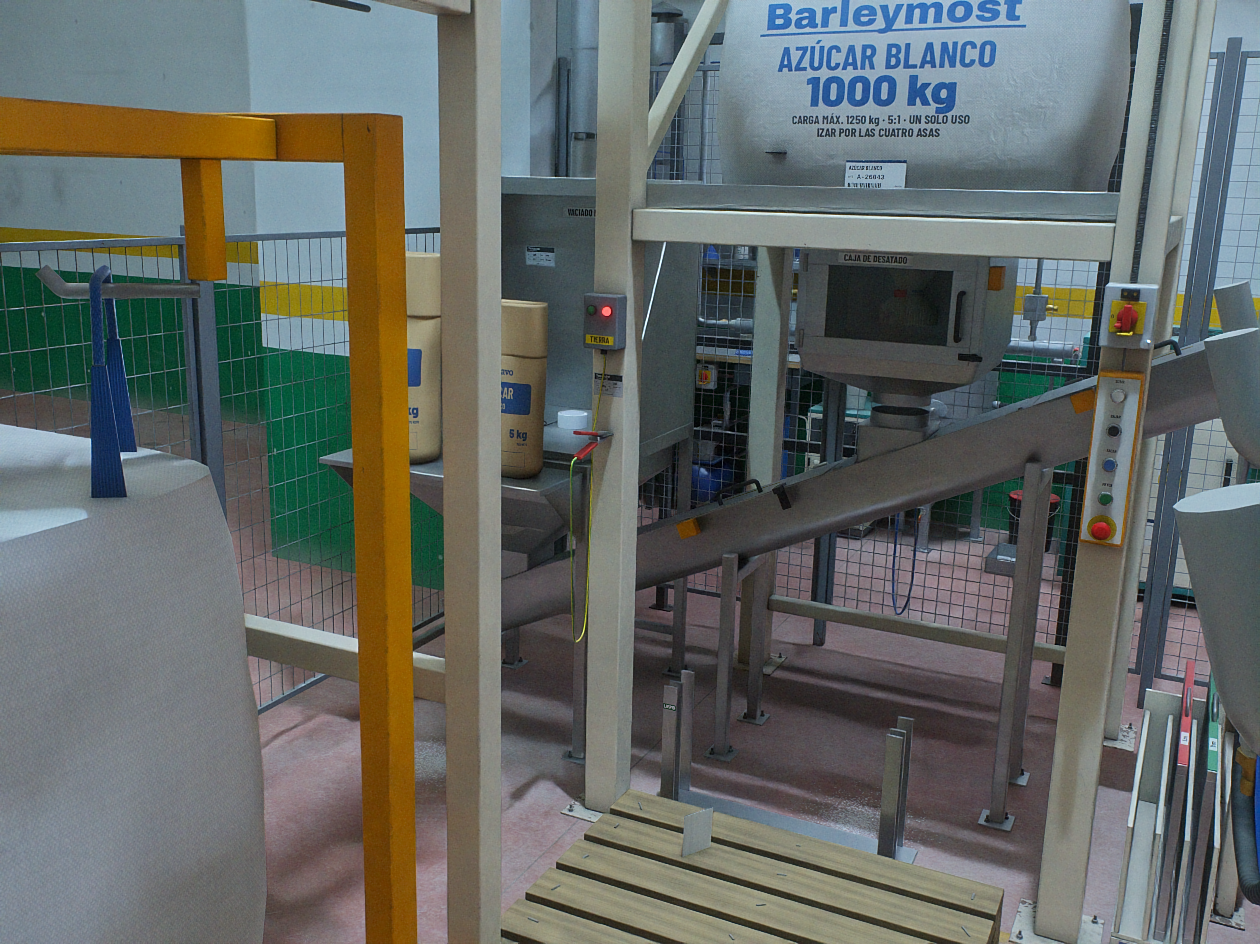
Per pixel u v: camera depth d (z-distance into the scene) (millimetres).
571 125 4083
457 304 1852
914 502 3474
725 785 3629
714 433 4827
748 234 2912
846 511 3547
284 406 5469
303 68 5050
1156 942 2827
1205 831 2735
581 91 4030
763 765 3759
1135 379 2525
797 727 4028
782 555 5892
